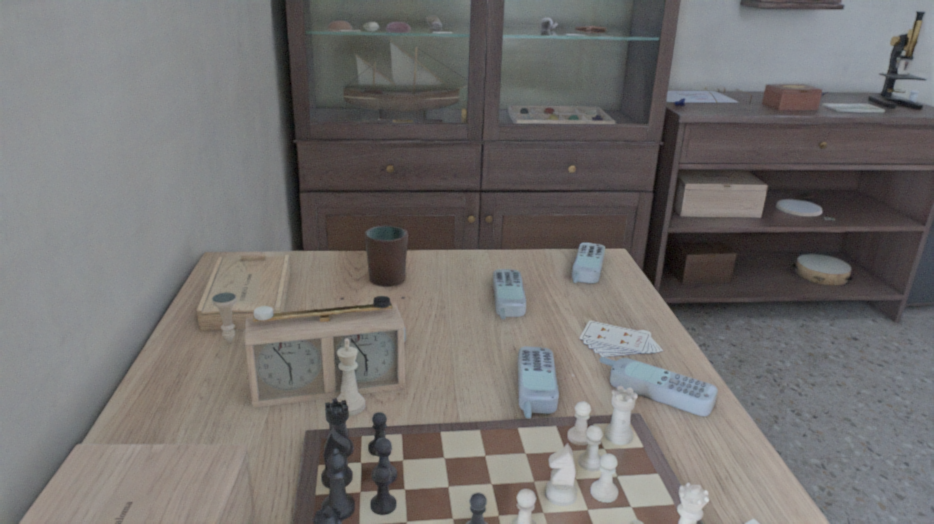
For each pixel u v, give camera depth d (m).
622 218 2.453
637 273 1.261
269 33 2.080
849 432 2.078
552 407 0.856
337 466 0.661
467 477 0.739
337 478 0.666
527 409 0.837
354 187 2.327
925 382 2.337
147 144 1.073
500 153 2.317
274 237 2.129
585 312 1.119
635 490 0.727
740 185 2.536
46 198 0.767
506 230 2.436
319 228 2.383
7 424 0.687
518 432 0.810
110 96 0.938
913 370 2.403
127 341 0.988
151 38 1.095
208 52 1.419
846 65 2.733
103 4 0.919
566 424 0.826
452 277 1.226
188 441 0.805
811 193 2.804
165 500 0.602
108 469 0.635
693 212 2.573
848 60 2.725
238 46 1.681
